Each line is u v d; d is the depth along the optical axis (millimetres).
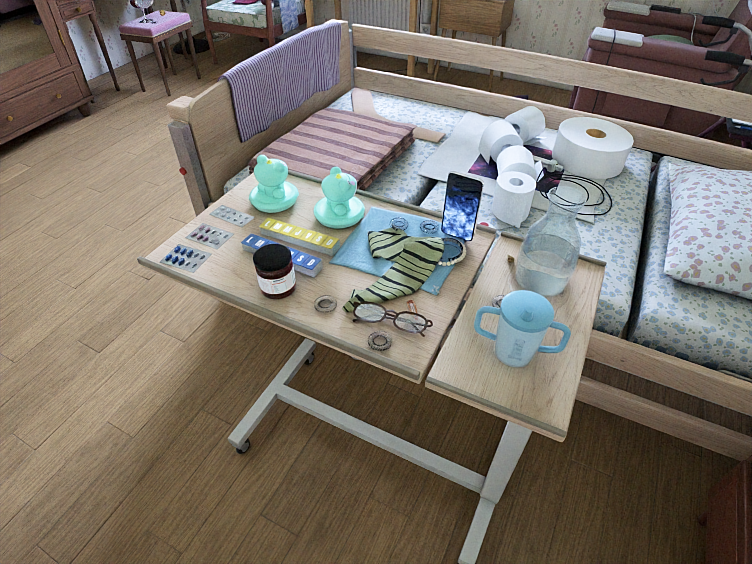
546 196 1449
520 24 3270
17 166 2660
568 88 3383
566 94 3340
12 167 2653
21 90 2657
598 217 1384
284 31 3451
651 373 1126
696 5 2736
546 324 668
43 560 1200
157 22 3090
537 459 1415
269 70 1576
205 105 1390
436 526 1279
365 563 1212
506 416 685
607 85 1654
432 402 1559
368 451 1437
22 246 2137
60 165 2658
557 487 1353
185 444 1449
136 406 1543
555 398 699
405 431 1484
